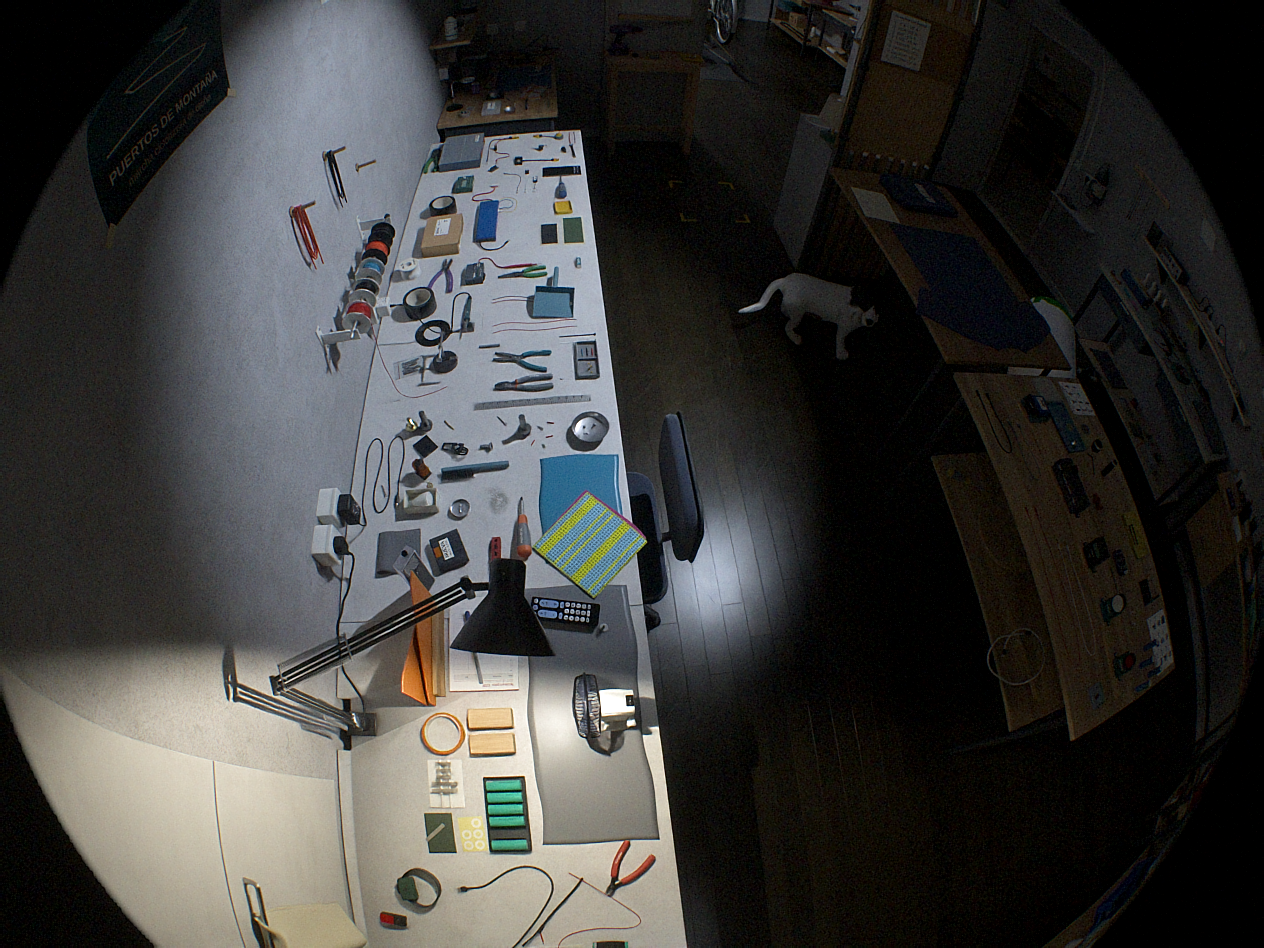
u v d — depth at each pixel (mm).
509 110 2372
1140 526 1366
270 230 889
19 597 261
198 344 683
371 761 1045
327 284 1212
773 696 1867
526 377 1529
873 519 2219
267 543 905
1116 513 1403
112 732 375
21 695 201
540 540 1309
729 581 2071
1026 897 1380
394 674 1144
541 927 892
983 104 2994
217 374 747
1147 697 1775
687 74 3092
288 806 753
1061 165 3957
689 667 1912
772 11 5971
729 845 1611
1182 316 1883
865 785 1706
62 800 198
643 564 1593
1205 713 1502
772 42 5461
